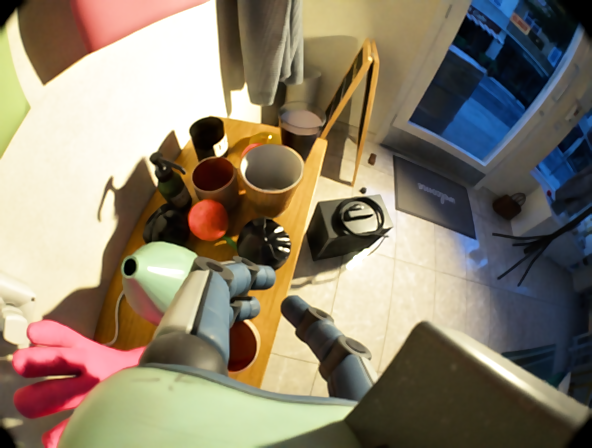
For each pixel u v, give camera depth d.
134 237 0.359
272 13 0.349
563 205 0.816
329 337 0.100
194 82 0.399
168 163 0.273
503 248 1.256
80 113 0.164
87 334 0.245
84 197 0.223
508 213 1.319
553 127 0.598
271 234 0.344
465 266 1.135
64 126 0.146
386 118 1.271
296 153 0.344
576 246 0.880
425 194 1.330
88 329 0.249
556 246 1.088
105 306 0.292
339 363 0.081
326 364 0.090
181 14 0.236
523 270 1.197
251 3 0.316
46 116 0.110
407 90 1.036
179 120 0.411
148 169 0.368
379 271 1.060
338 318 0.939
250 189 0.314
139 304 0.193
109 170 0.263
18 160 0.088
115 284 0.314
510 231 1.358
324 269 1.034
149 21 0.142
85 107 0.168
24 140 0.089
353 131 1.454
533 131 0.752
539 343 0.887
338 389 0.065
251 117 0.874
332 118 0.884
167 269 0.211
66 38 0.075
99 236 0.273
